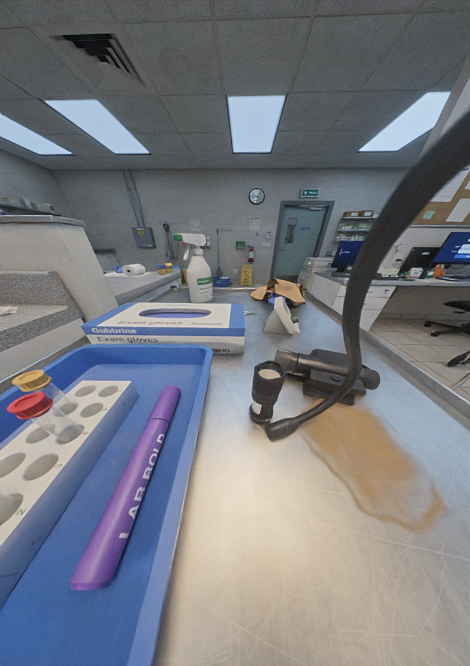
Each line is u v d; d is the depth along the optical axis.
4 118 1.974
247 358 0.270
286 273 4.369
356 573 0.092
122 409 0.166
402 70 1.392
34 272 0.344
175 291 0.675
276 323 0.341
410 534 0.105
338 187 3.245
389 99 1.663
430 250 1.694
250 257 3.974
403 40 1.192
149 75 1.457
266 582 0.089
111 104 1.752
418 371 0.228
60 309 0.376
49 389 0.186
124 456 0.140
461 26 1.115
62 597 0.084
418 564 0.095
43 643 0.074
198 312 0.334
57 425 0.134
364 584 0.089
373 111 1.809
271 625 0.079
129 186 3.374
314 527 0.107
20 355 0.305
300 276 2.406
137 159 2.849
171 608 0.082
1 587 0.081
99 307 0.412
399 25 1.113
